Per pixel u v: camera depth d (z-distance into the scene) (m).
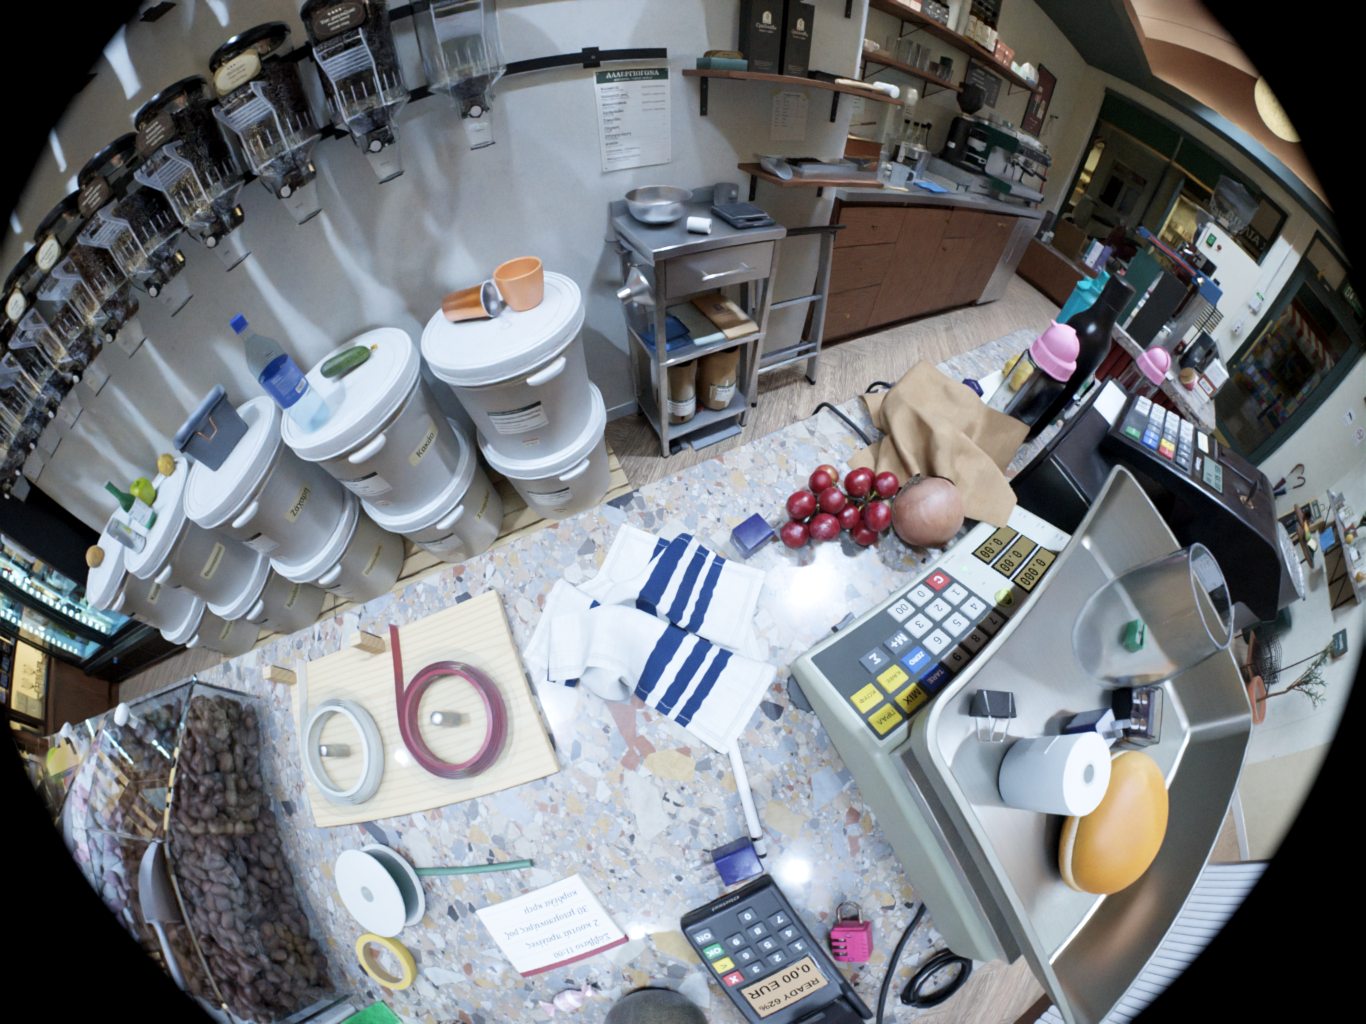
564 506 1.311
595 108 0.721
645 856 0.217
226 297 0.546
